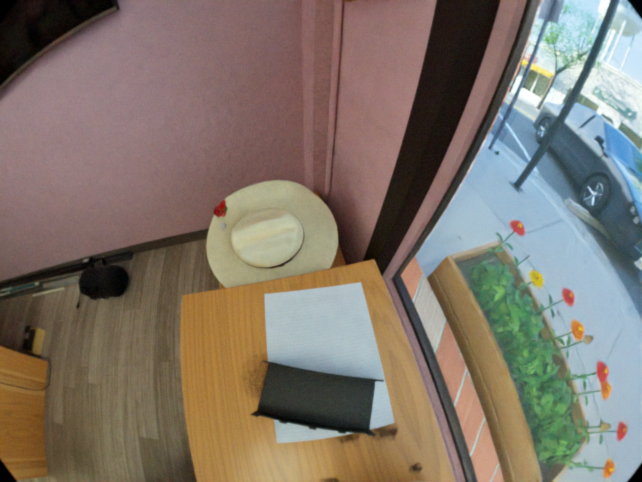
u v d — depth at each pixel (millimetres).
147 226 1167
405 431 278
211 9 442
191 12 425
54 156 560
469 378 550
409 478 221
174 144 835
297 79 768
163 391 811
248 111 831
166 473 538
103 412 643
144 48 457
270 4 486
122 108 598
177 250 1354
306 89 741
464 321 658
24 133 378
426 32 216
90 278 979
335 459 252
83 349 834
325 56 547
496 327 570
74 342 841
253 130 915
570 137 2218
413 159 357
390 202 479
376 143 485
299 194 648
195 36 504
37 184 589
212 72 643
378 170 510
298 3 503
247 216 546
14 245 719
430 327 670
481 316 582
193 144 872
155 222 1165
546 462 257
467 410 485
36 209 679
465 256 741
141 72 526
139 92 583
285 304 425
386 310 422
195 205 1168
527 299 499
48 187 645
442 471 221
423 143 318
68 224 884
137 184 917
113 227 1065
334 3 391
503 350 549
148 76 552
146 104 636
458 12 148
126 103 591
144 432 648
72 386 665
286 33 595
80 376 724
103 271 1024
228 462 235
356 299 436
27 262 894
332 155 849
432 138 302
